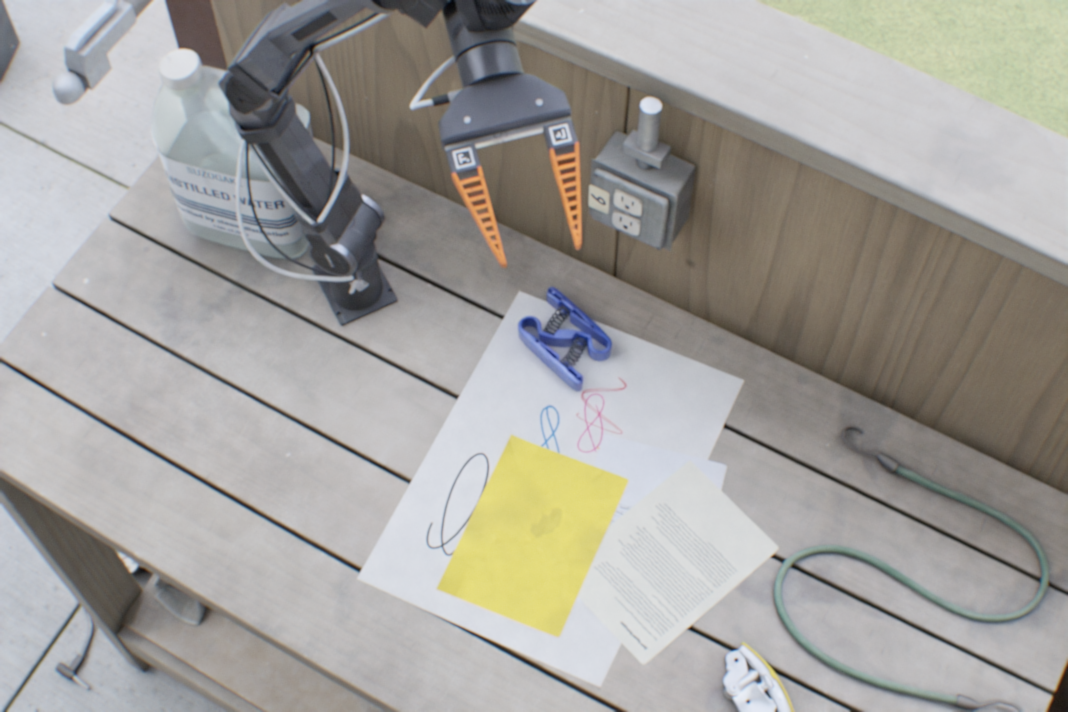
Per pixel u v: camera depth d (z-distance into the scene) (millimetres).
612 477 1687
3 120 3042
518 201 1871
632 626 1596
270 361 1760
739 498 1676
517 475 1687
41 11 3206
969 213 1441
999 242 1446
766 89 1517
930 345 1658
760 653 1583
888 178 1462
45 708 2395
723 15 1569
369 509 1664
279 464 1691
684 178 1604
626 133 1649
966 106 1511
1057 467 1714
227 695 2216
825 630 1596
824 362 1803
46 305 1797
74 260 1831
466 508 1666
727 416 1729
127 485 1674
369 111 1880
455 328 1786
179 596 2272
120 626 2265
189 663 2222
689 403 1737
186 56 1632
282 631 1589
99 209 2921
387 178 1898
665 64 1532
